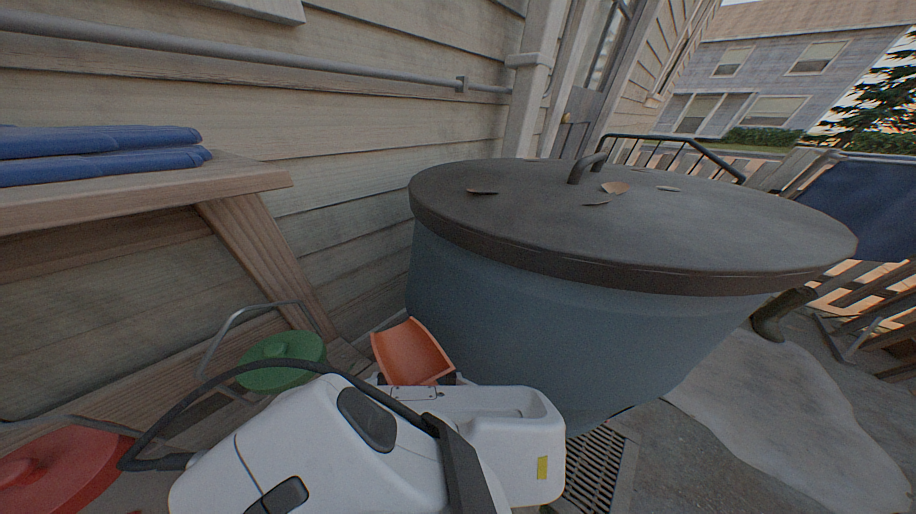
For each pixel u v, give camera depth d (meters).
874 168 1.165
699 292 0.197
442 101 0.578
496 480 0.107
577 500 0.830
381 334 0.282
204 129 0.313
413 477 0.083
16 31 0.190
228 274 0.414
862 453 0.976
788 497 0.858
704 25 2.813
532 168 0.438
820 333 1.528
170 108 0.286
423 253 0.362
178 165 0.197
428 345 0.277
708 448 0.980
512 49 0.656
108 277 0.317
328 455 0.083
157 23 0.252
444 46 0.511
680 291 0.198
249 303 0.468
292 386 0.255
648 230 0.227
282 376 0.254
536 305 0.258
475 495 0.083
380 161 0.531
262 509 0.077
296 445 0.085
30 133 0.159
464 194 0.312
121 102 0.260
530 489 0.138
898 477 0.913
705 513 0.818
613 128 2.014
